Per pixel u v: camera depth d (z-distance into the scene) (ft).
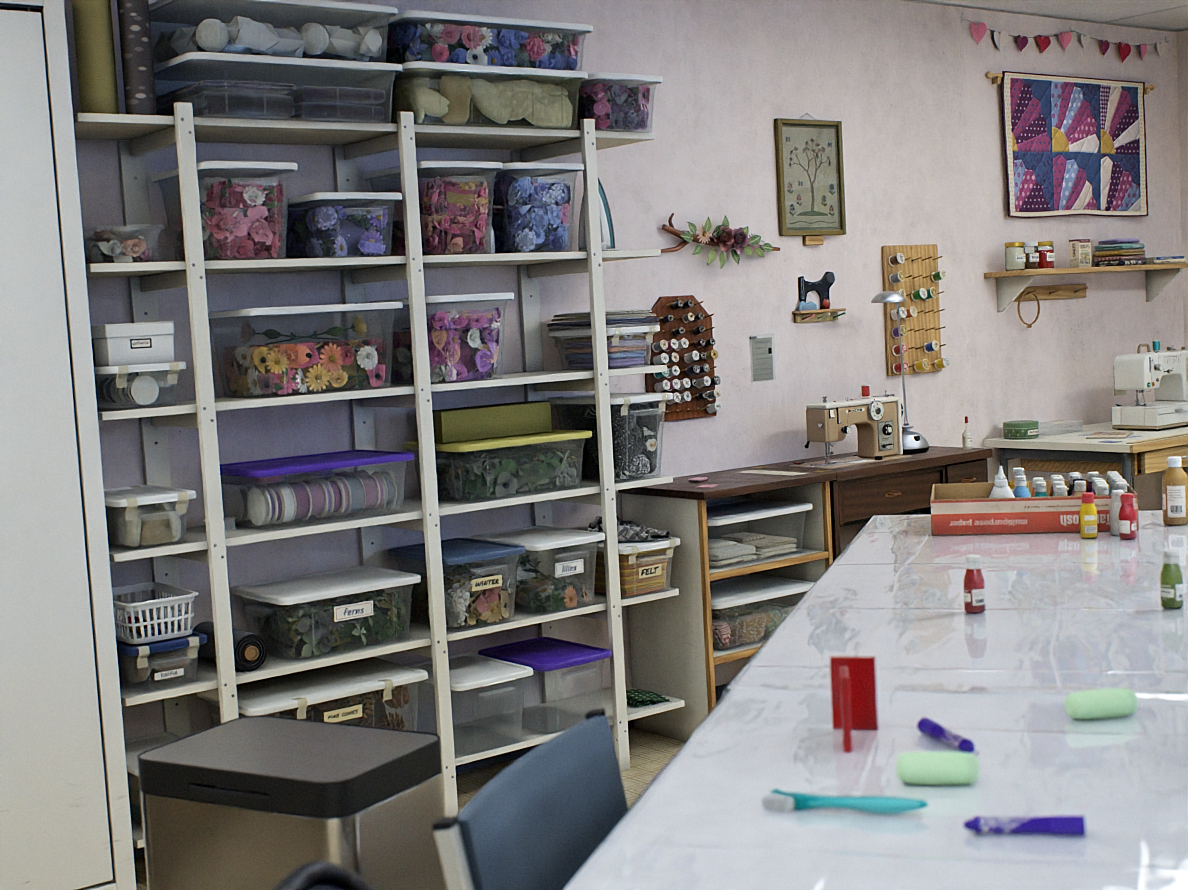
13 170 11.032
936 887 4.783
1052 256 19.423
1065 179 20.133
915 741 6.366
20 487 11.130
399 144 12.982
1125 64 21.002
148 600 12.893
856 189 17.891
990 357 19.454
